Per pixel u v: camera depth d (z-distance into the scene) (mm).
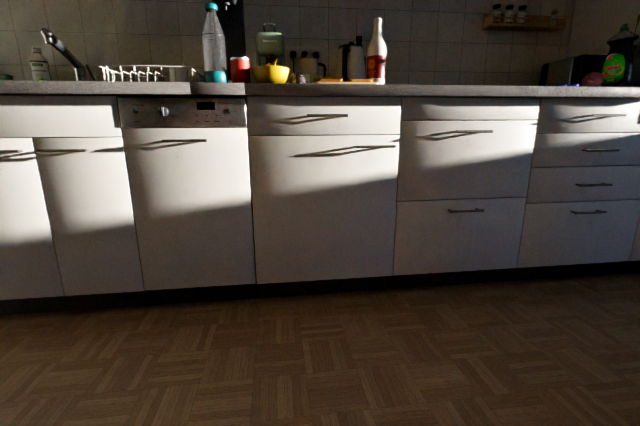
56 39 1397
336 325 1291
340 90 1238
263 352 1137
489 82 1923
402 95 1272
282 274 1420
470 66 1887
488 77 1915
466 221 1472
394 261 1473
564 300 1467
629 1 1591
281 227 1371
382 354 1122
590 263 1694
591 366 1059
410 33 1805
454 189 1429
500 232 1507
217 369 1057
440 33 1825
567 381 997
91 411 901
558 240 1556
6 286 1286
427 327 1274
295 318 1341
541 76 1868
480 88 1303
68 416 886
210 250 1356
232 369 1057
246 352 1137
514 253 1542
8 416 887
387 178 1380
